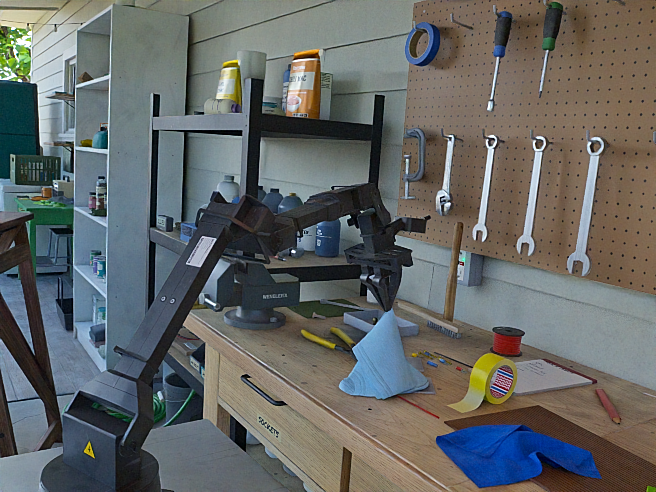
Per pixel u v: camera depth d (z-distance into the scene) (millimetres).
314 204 961
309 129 1793
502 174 1500
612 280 1263
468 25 1577
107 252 3264
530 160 1429
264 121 1713
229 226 761
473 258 1609
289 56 2481
